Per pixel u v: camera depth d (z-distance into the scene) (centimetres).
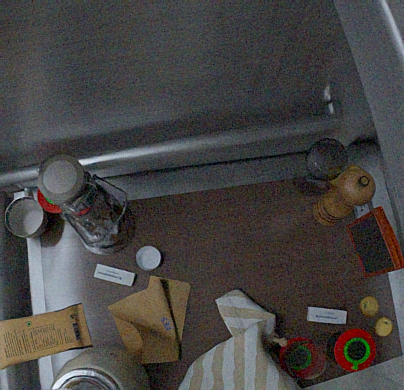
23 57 39.9
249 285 72.7
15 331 61.3
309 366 62.0
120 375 54.8
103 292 72.1
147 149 60.2
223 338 70.2
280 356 68.0
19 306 69.6
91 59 42.4
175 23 39.0
